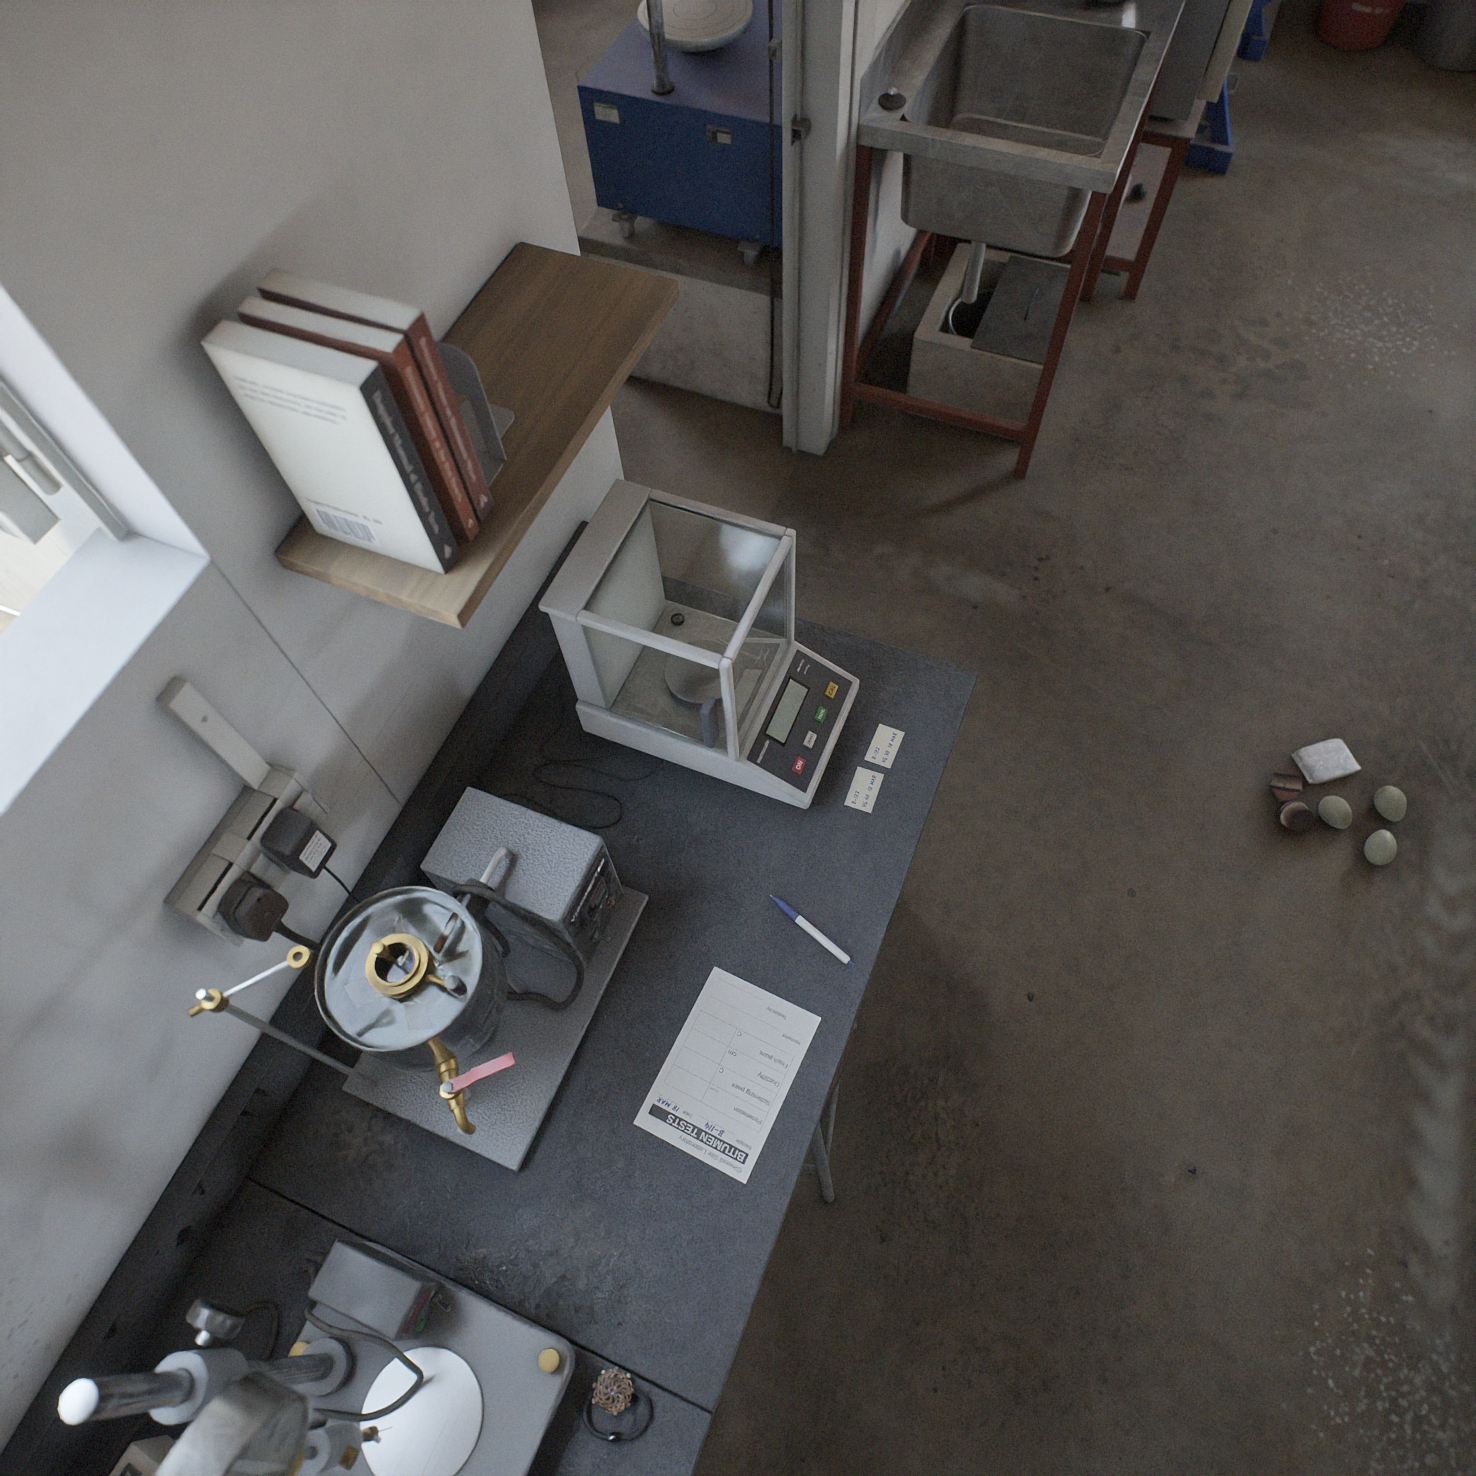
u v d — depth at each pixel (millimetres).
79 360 702
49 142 637
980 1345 1809
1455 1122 1951
